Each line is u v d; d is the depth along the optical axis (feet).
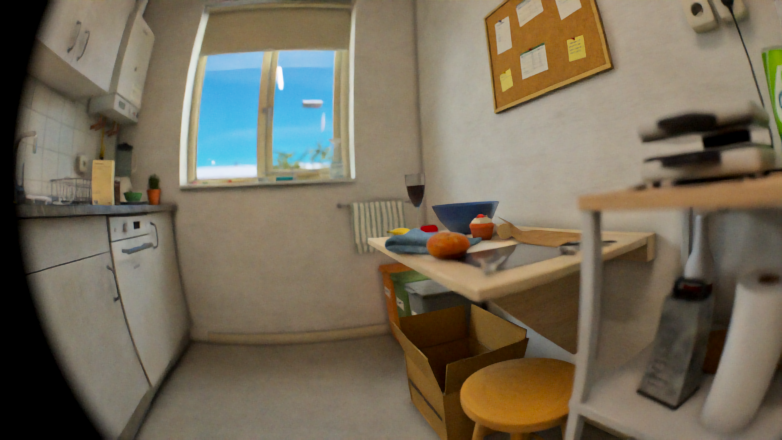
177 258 4.651
